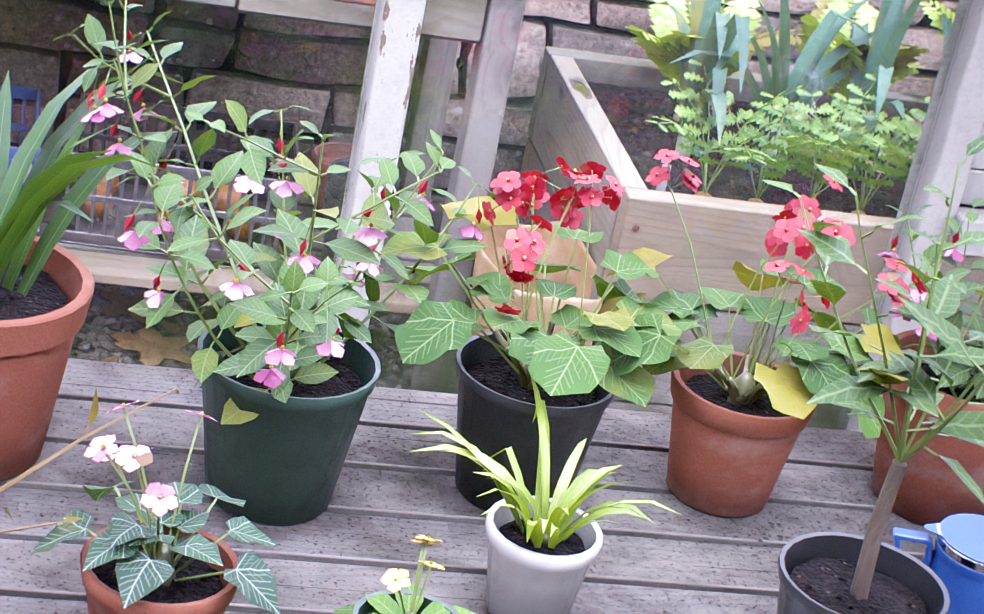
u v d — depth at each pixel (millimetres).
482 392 1832
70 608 1643
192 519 1555
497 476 1692
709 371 2015
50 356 1747
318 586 1735
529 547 1711
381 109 1991
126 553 1494
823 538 1724
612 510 1714
